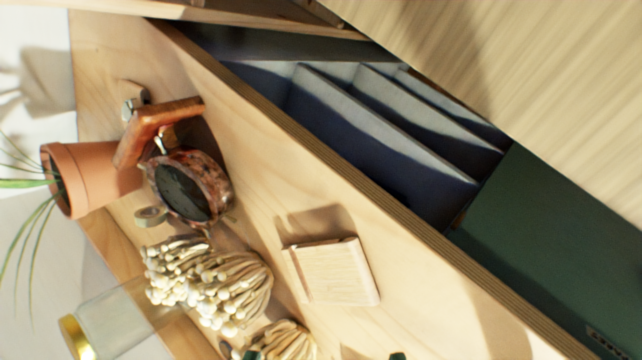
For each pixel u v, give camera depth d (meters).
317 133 0.700
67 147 0.557
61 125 0.788
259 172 0.427
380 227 0.337
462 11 0.301
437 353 0.340
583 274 0.431
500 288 0.302
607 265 0.481
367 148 0.636
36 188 0.833
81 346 0.500
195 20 0.489
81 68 0.682
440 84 0.332
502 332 0.290
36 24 0.632
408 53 0.342
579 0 0.251
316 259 0.385
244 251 0.504
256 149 0.417
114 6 0.397
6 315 0.603
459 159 0.796
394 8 0.337
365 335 0.397
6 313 0.605
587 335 0.332
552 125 0.285
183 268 0.497
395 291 0.349
